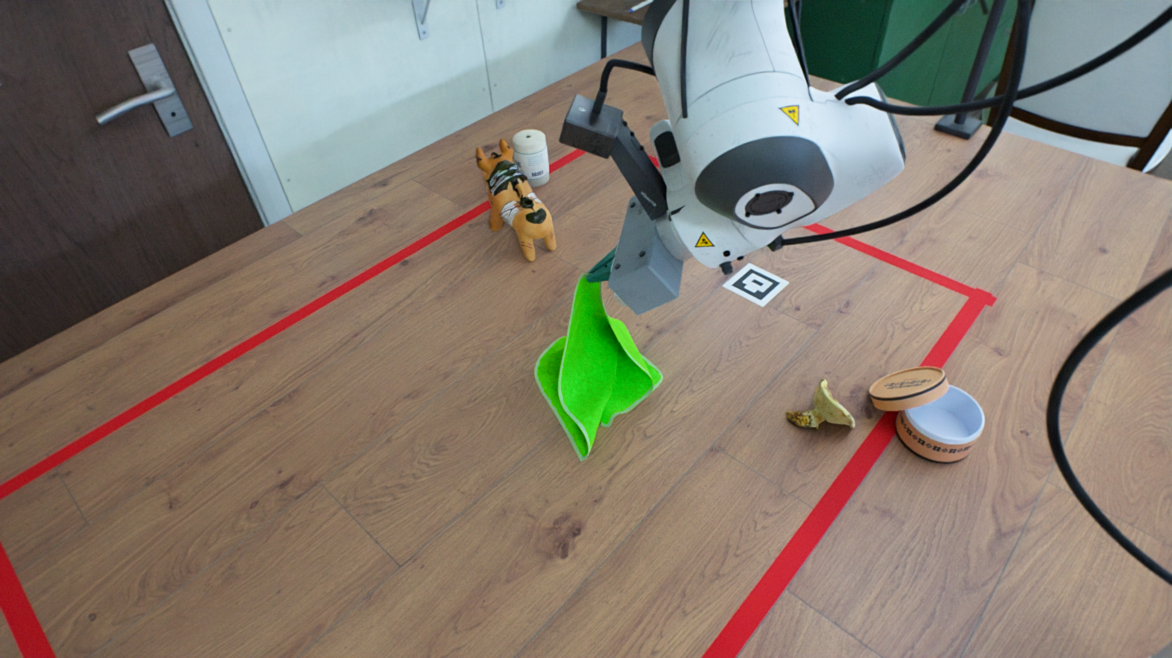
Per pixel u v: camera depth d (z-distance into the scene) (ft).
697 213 1.774
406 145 4.950
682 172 1.814
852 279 2.852
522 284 2.922
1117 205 3.162
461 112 5.202
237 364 2.643
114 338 2.786
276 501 2.179
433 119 5.031
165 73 3.587
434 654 1.809
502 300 2.851
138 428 2.426
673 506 2.107
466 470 2.238
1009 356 2.496
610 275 1.919
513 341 2.670
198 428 2.415
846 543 1.989
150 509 2.174
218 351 2.701
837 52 6.153
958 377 2.434
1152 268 2.822
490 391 2.485
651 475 2.193
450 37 4.825
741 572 1.940
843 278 2.859
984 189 3.302
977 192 3.285
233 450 2.336
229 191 4.155
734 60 1.409
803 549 1.982
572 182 3.502
